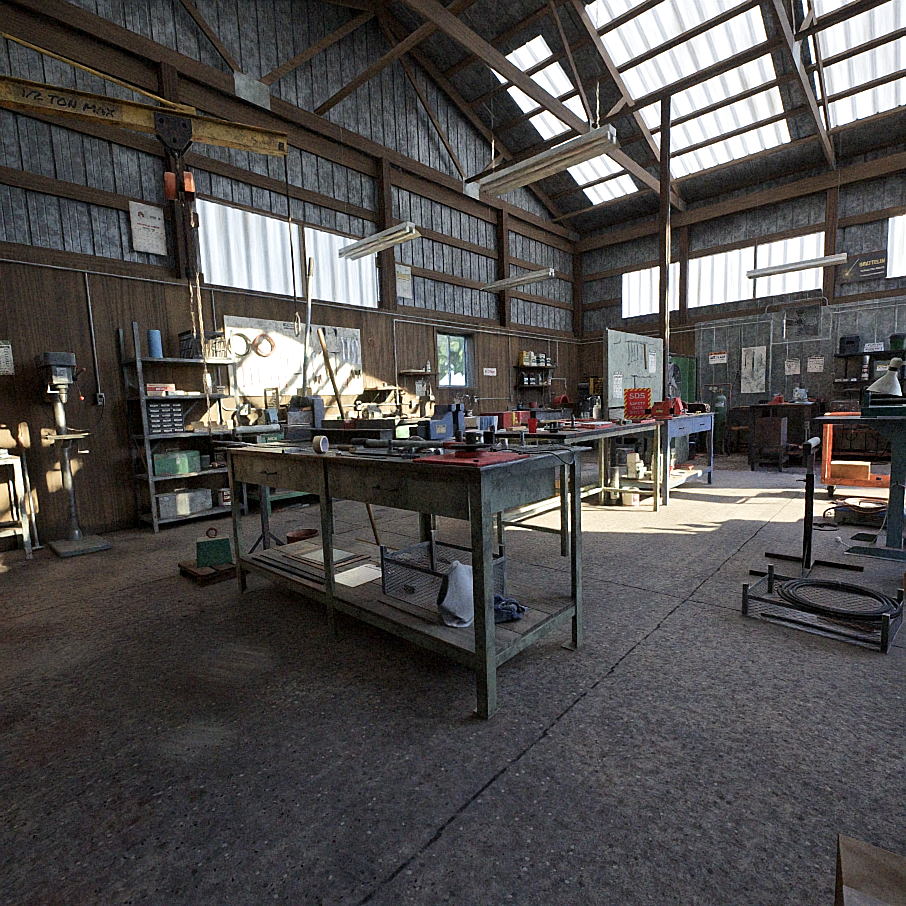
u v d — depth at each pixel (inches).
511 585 92.18
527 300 384.70
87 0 177.81
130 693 76.68
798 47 207.89
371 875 45.37
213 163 210.33
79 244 179.39
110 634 97.76
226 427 203.44
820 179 312.28
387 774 57.75
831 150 294.20
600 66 280.48
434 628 75.69
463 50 285.84
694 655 81.51
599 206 369.24
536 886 43.75
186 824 51.79
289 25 233.91
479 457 67.68
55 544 161.79
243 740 64.70
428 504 70.98
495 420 312.56
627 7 247.83
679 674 76.13
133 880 45.77
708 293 369.64
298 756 61.32
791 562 123.97
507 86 302.04
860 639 84.00
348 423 113.58
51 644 94.39
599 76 285.75
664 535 152.28
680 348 379.75
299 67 238.67
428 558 98.58
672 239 382.45
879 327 301.54
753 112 291.72
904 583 103.21
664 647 84.47
